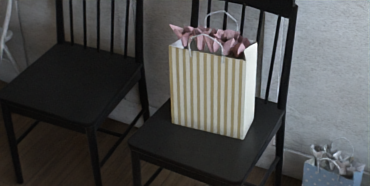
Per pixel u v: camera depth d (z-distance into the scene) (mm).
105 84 2331
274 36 2283
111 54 2494
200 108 2086
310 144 2327
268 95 2259
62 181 2502
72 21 2507
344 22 2152
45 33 2786
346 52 2207
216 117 2085
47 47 2826
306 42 2254
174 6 2413
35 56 2892
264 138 2110
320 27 2200
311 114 2404
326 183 2306
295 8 2086
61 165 2582
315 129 2432
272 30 2273
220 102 2047
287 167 2572
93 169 2259
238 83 1985
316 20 2193
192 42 2109
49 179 2507
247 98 2094
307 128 2445
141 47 2437
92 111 2191
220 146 2066
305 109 2404
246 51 2001
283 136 2334
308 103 2384
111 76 2377
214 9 2345
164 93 2664
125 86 2352
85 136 2748
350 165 2249
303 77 2334
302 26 2228
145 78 2528
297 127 2463
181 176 2566
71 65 2427
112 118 2861
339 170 2223
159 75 2624
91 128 2160
